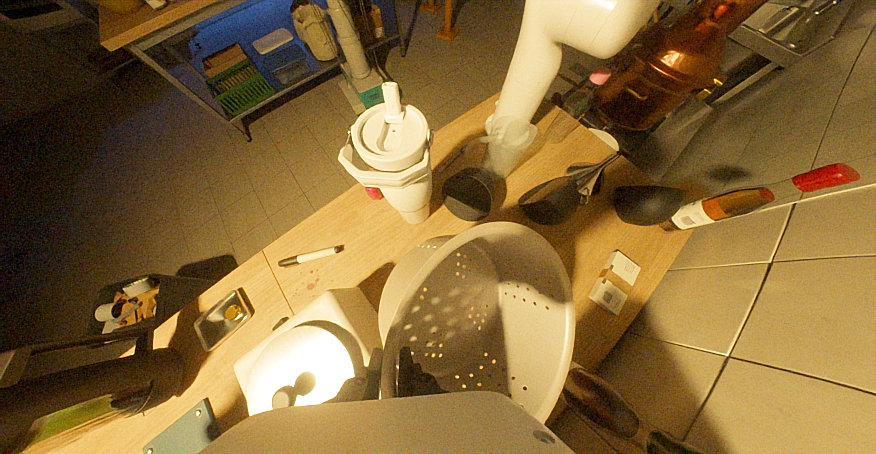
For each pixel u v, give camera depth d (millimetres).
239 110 1397
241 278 378
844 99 360
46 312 1116
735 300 258
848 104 344
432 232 411
